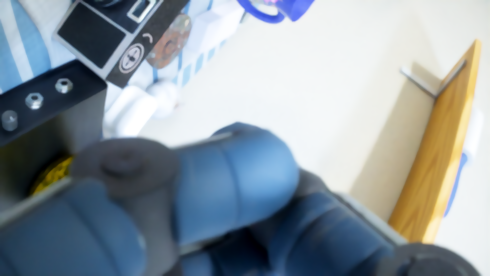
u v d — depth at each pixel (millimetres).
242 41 701
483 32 945
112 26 246
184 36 433
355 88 692
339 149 612
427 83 747
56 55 278
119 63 245
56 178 251
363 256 52
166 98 448
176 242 54
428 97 724
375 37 789
